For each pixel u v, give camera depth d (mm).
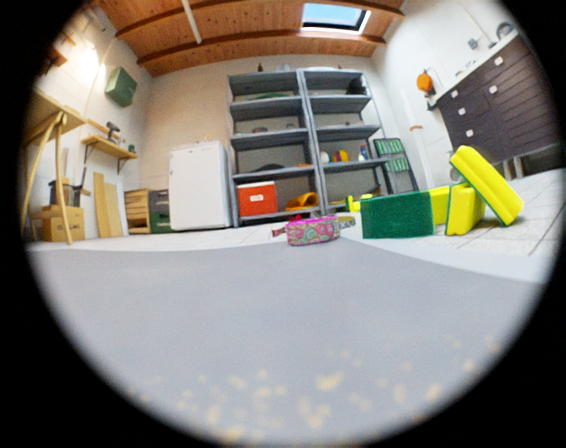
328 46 2578
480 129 985
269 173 1887
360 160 1998
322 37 2214
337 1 1615
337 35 2236
